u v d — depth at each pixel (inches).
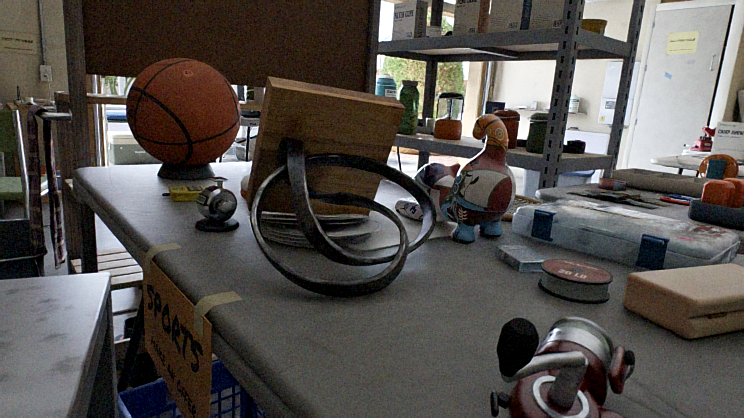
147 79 37.47
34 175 46.64
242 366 14.90
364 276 21.09
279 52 55.06
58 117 42.88
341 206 30.29
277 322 16.31
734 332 17.92
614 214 29.04
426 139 67.68
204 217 28.95
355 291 18.59
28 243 58.51
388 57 333.83
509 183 26.51
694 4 186.77
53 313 16.98
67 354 14.50
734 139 102.47
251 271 20.77
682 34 190.84
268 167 26.92
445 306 18.53
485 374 13.99
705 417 12.63
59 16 141.54
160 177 40.60
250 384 14.45
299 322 16.42
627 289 19.12
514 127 60.69
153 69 38.00
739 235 34.12
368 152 28.58
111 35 44.17
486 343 15.84
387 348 15.09
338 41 59.74
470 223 27.07
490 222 28.64
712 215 36.52
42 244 46.63
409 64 328.90
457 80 333.50
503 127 26.50
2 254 57.38
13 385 12.87
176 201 32.50
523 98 259.59
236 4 50.81
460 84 340.28
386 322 16.86
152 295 22.55
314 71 58.48
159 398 42.61
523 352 8.52
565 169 54.32
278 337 15.31
